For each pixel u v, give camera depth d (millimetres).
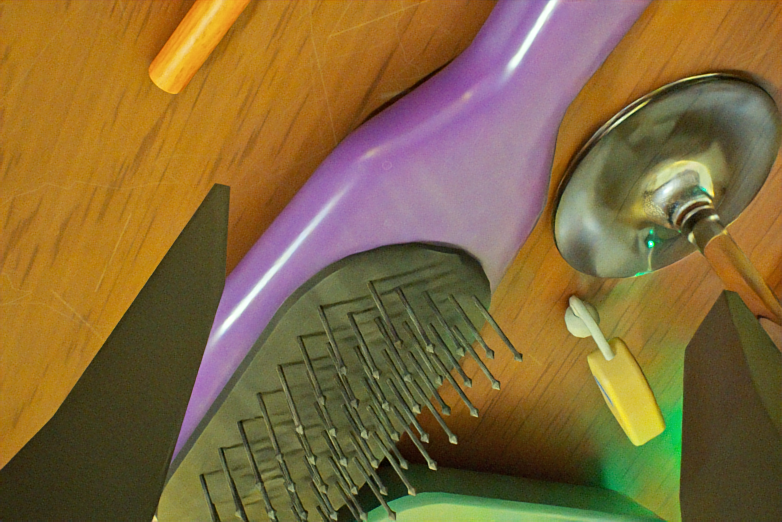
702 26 350
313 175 322
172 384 138
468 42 325
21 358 335
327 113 323
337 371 342
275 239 324
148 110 304
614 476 463
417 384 357
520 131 321
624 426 396
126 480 128
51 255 319
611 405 396
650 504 482
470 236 337
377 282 328
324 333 332
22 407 345
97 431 132
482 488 411
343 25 309
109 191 314
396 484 395
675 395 446
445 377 366
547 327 401
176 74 291
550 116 322
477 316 353
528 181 334
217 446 343
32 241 314
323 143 328
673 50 351
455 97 316
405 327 339
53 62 288
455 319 349
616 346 381
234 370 336
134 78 298
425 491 393
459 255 337
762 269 422
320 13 305
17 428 348
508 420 422
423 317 342
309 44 309
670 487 480
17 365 335
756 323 170
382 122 318
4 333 328
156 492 128
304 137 325
